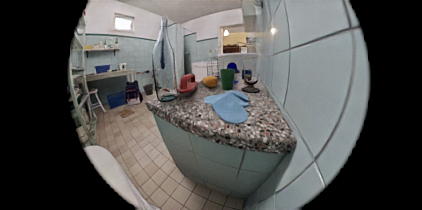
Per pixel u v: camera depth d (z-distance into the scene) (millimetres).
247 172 151
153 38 2110
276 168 119
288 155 100
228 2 1895
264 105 230
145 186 195
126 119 788
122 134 530
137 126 730
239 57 836
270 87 329
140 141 543
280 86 217
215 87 446
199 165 224
